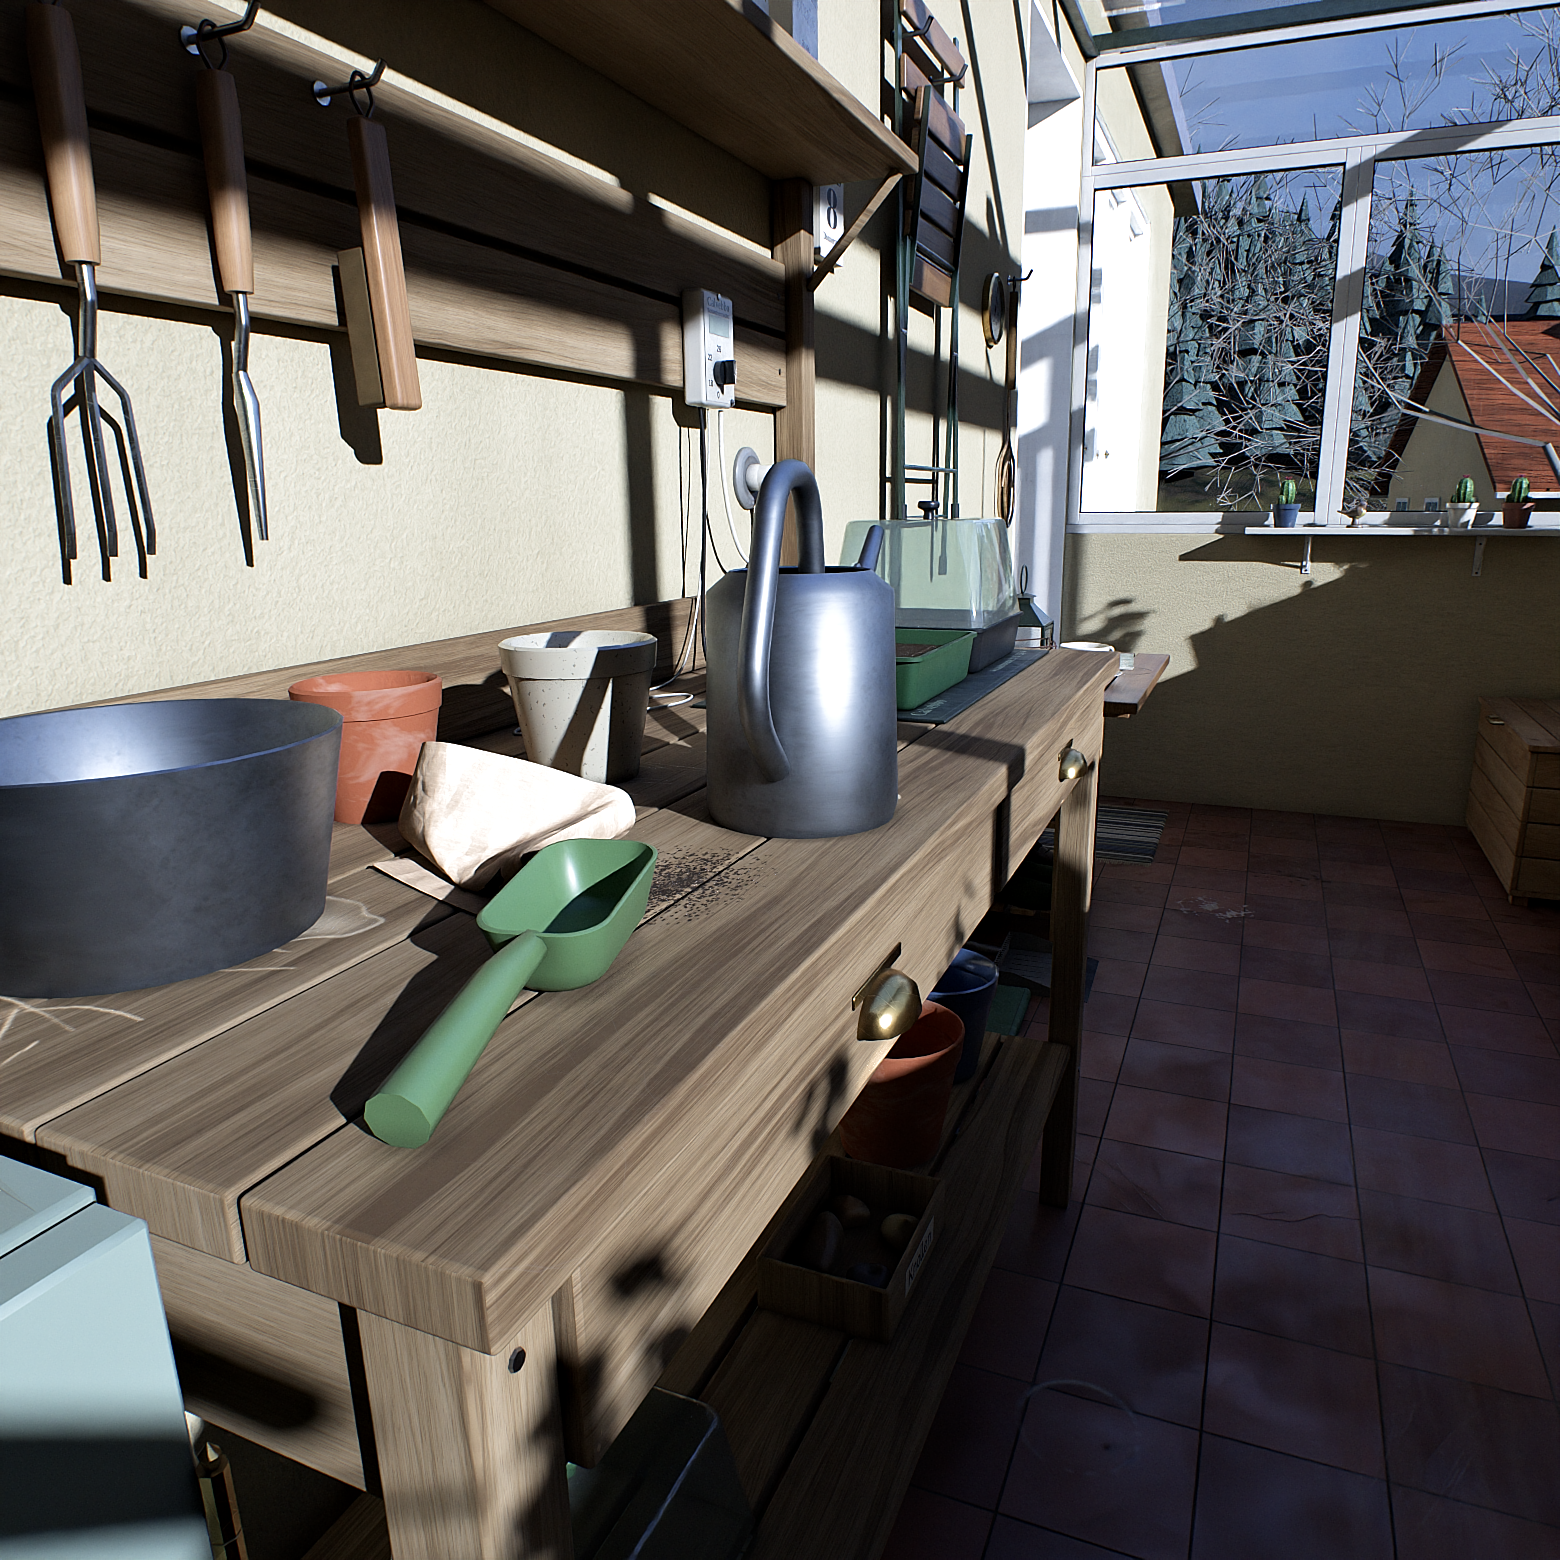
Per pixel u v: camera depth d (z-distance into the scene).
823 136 1.335
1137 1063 2.152
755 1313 1.105
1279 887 3.111
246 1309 0.386
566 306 1.083
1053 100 3.599
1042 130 3.639
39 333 0.646
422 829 0.639
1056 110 3.608
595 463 1.195
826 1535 0.861
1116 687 1.979
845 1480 0.911
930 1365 1.033
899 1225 1.182
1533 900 2.975
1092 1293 1.526
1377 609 3.609
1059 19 3.164
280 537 0.822
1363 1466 1.236
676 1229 0.435
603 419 1.202
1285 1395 1.340
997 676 1.305
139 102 0.664
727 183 1.412
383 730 0.723
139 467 0.672
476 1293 0.305
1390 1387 1.347
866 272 1.898
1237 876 3.207
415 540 0.953
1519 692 3.503
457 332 0.944
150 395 0.715
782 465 0.657
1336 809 3.802
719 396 1.330
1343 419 3.537
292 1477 0.909
